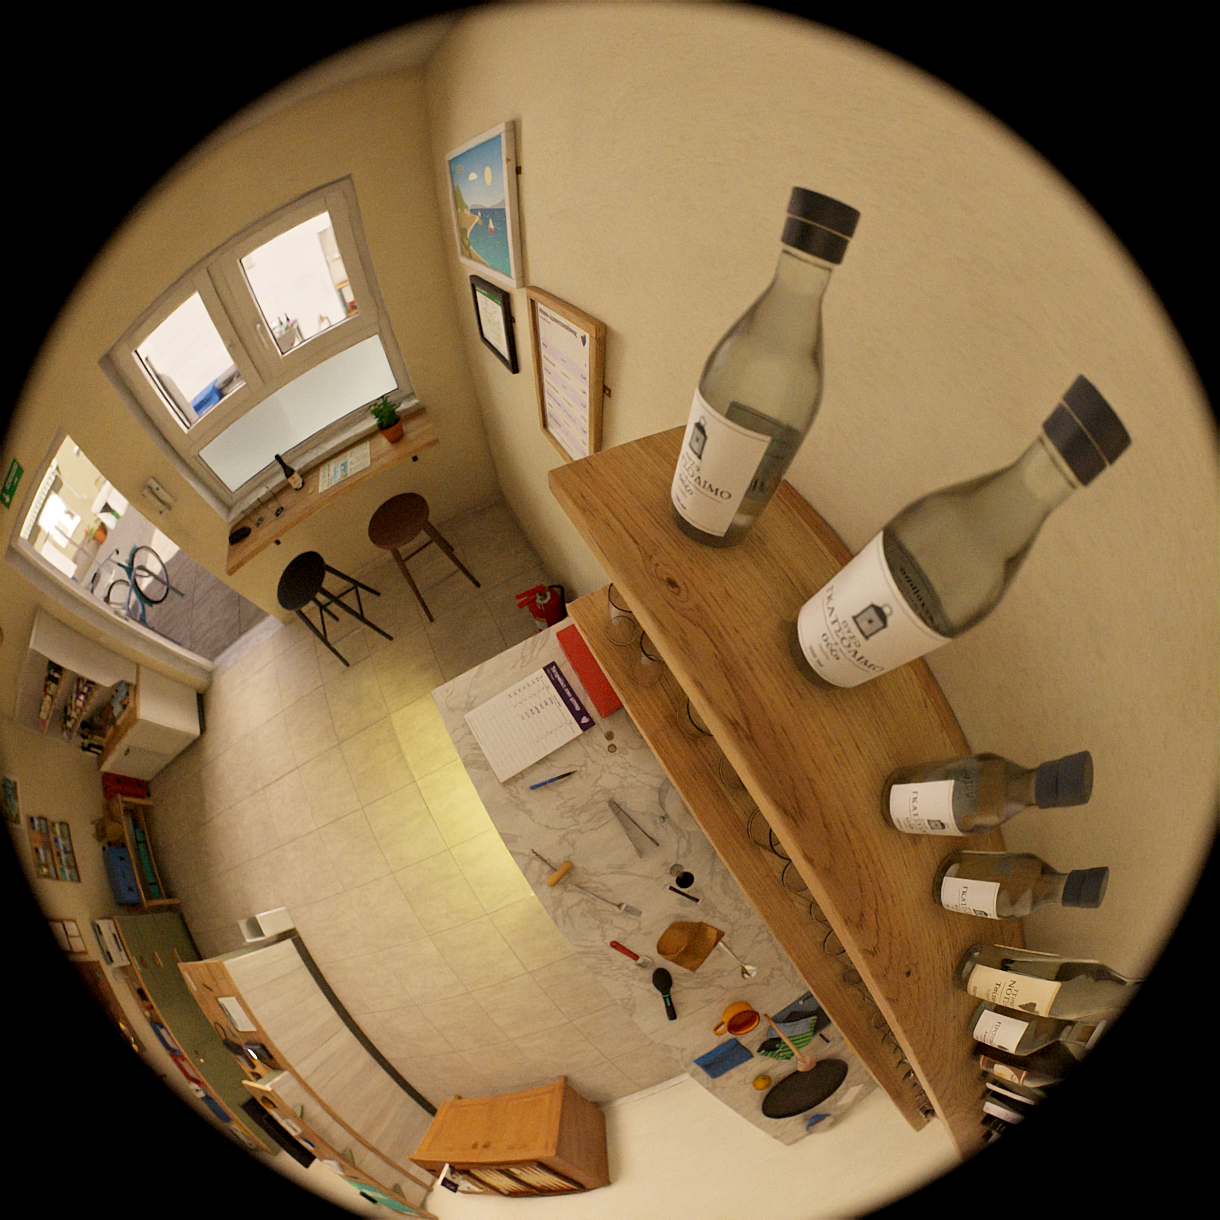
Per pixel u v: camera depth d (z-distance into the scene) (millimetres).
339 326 910
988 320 88
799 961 392
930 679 269
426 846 1559
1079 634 115
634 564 295
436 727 1803
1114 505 63
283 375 915
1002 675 196
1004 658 191
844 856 213
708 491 245
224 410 797
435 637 1990
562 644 959
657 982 679
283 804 1519
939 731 250
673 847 851
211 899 1077
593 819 873
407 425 1403
